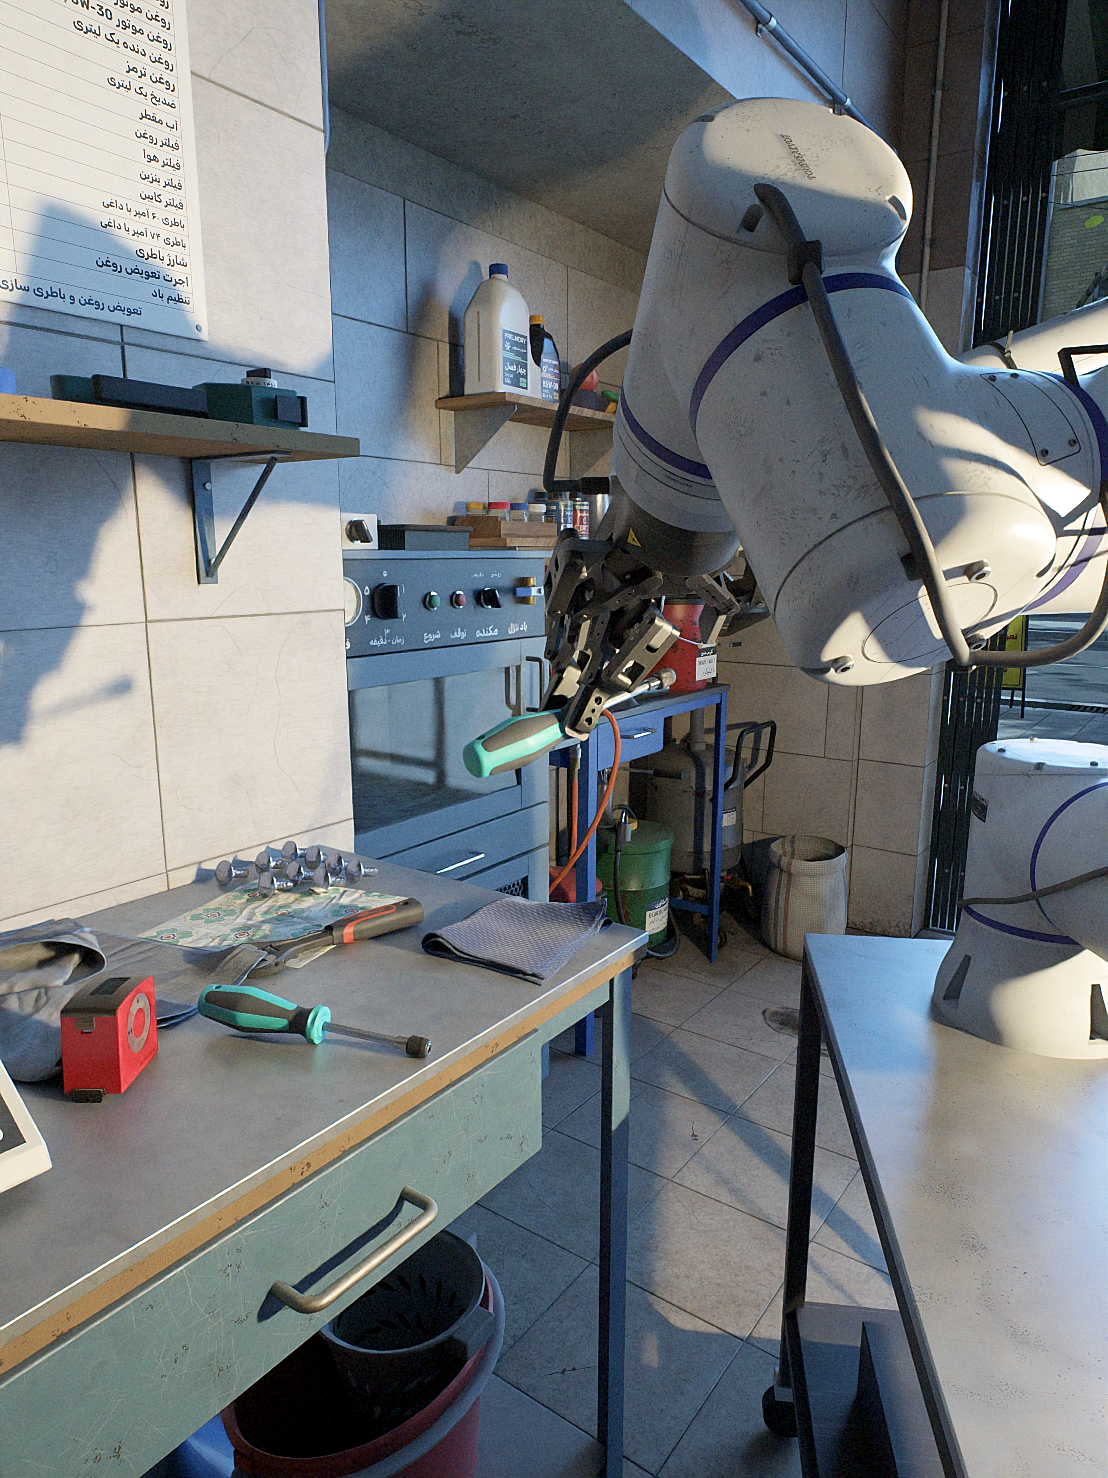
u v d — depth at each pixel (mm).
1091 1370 577
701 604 2619
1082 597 399
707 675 2699
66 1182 601
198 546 1096
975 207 2715
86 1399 533
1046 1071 910
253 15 1079
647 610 676
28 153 904
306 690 1255
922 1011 1028
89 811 1035
